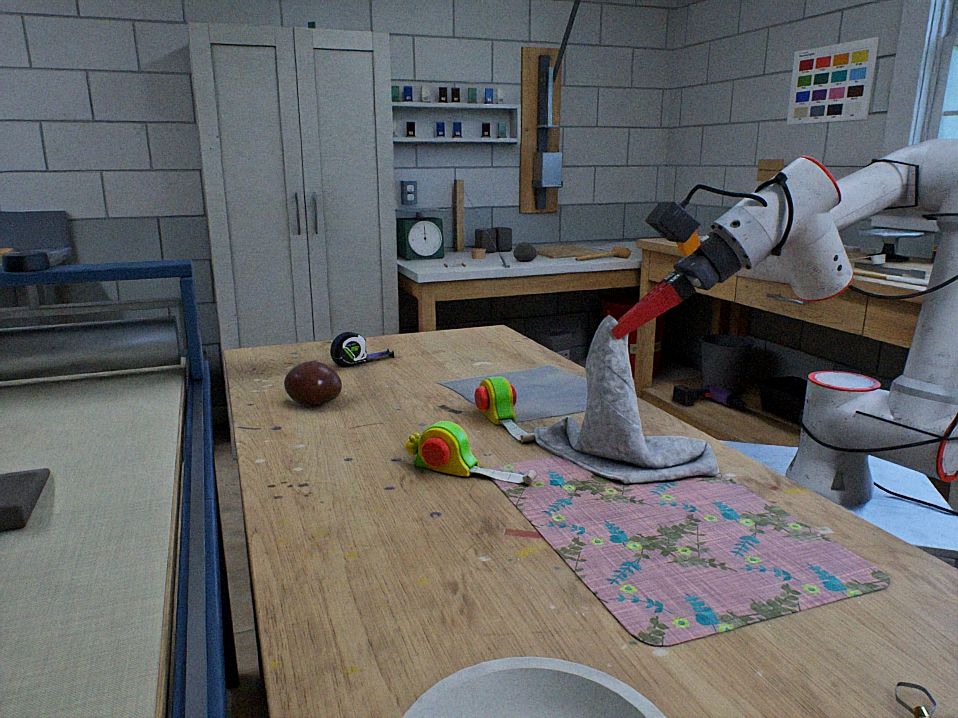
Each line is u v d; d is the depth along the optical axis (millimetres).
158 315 3279
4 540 808
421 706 472
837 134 2908
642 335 3296
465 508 875
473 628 651
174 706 576
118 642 635
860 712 550
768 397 3011
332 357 1473
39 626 658
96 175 3047
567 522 836
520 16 3502
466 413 1202
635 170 3944
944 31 2503
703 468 944
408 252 3320
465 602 689
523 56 3534
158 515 862
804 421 1299
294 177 2836
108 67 2962
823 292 959
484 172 3644
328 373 1228
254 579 730
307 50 2733
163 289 3257
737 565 746
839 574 729
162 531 825
